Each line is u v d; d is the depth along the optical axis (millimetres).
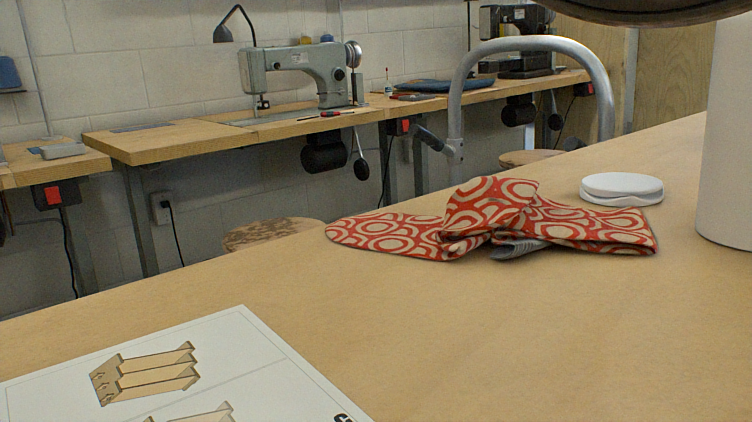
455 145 1436
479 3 3013
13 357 263
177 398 223
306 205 2591
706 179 337
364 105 2155
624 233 337
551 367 227
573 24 3011
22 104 1851
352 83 2214
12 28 1797
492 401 209
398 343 252
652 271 305
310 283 319
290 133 1841
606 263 318
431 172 3037
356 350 249
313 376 231
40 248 1963
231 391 225
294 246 376
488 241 362
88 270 1802
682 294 278
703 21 117
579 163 536
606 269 311
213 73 2212
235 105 2292
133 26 2007
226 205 2351
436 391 217
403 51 2763
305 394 220
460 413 204
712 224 335
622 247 332
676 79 3723
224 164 2311
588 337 247
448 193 470
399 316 275
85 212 2027
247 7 2245
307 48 2028
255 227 1704
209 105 2227
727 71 311
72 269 1695
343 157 2261
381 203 2864
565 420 197
